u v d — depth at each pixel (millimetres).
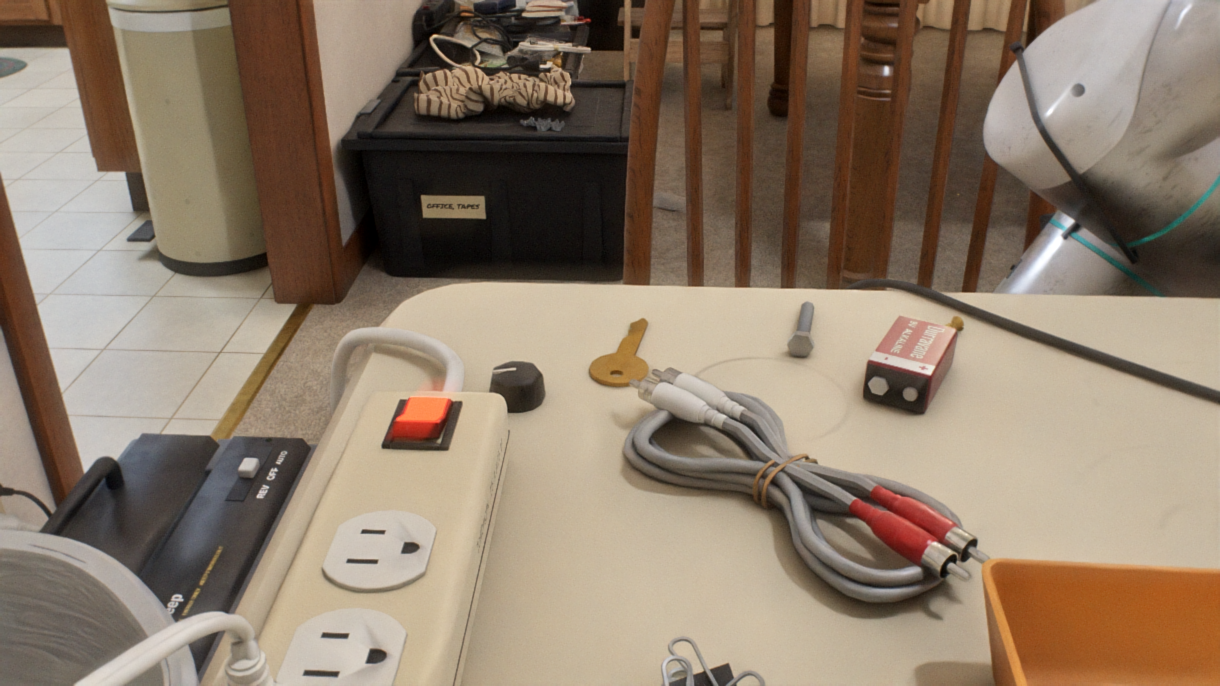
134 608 540
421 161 2102
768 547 341
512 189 2128
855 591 311
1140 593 281
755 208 2616
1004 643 256
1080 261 661
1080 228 666
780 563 334
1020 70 568
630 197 927
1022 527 350
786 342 464
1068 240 670
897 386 411
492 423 352
